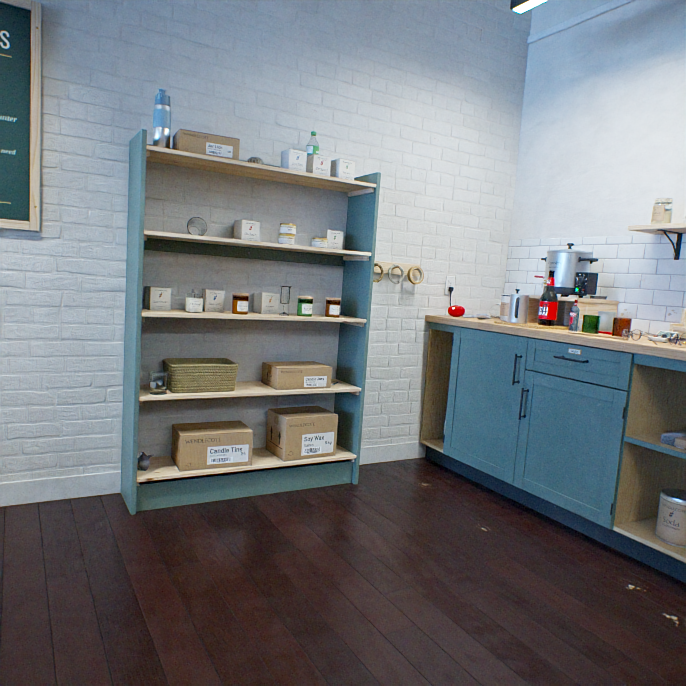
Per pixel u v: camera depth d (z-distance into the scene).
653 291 2.897
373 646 1.704
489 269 3.697
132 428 2.457
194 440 2.616
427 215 3.401
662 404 2.493
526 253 3.613
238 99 2.765
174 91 2.617
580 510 2.551
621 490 2.427
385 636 1.756
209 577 2.025
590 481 2.515
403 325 3.420
